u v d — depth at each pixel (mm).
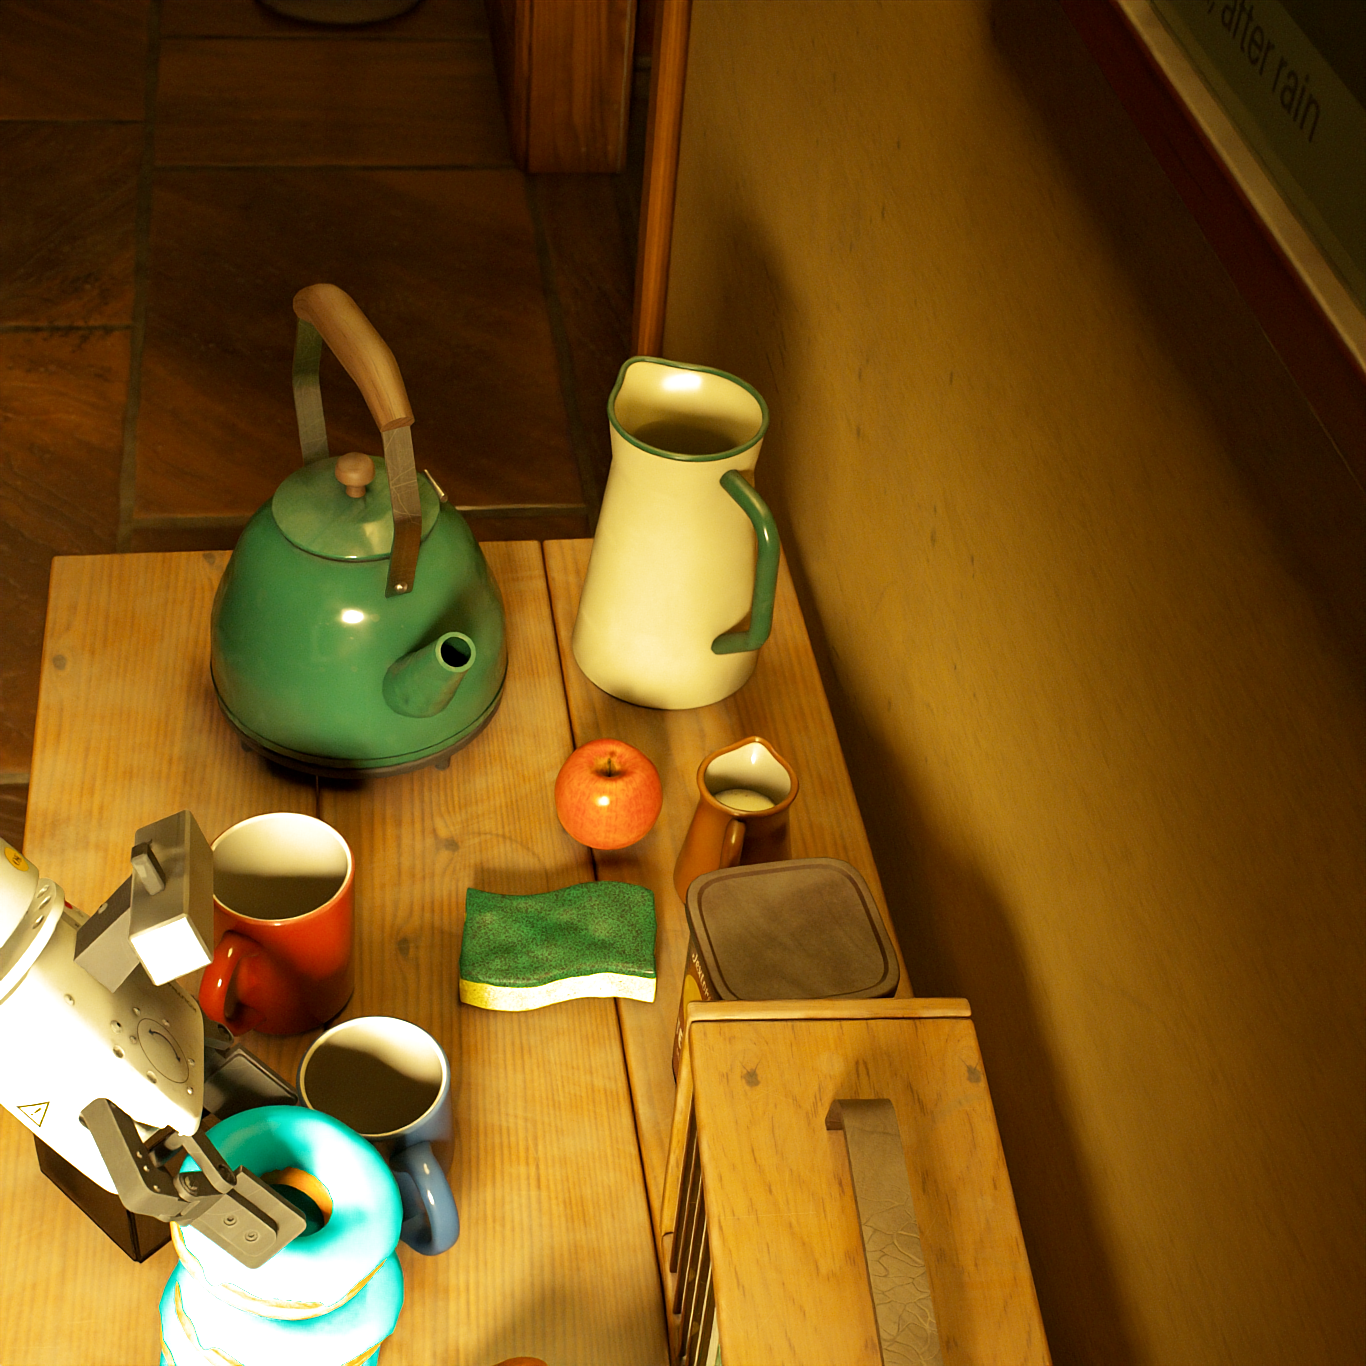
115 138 3323
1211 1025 865
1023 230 1048
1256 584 805
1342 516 736
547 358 2968
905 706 1299
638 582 1319
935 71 1182
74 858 1240
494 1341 1033
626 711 1367
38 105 3380
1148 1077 935
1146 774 921
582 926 1197
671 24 1907
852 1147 863
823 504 1487
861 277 1358
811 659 1418
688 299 1981
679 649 1342
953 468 1180
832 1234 875
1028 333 1047
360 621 1231
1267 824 805
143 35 3581
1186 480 865
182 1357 941
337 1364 917
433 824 1281
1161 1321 934
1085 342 971
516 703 1365
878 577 1349
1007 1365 838
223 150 3321
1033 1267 1104
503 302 3066
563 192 3306
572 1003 1188
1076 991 1021
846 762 1454
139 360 2896
